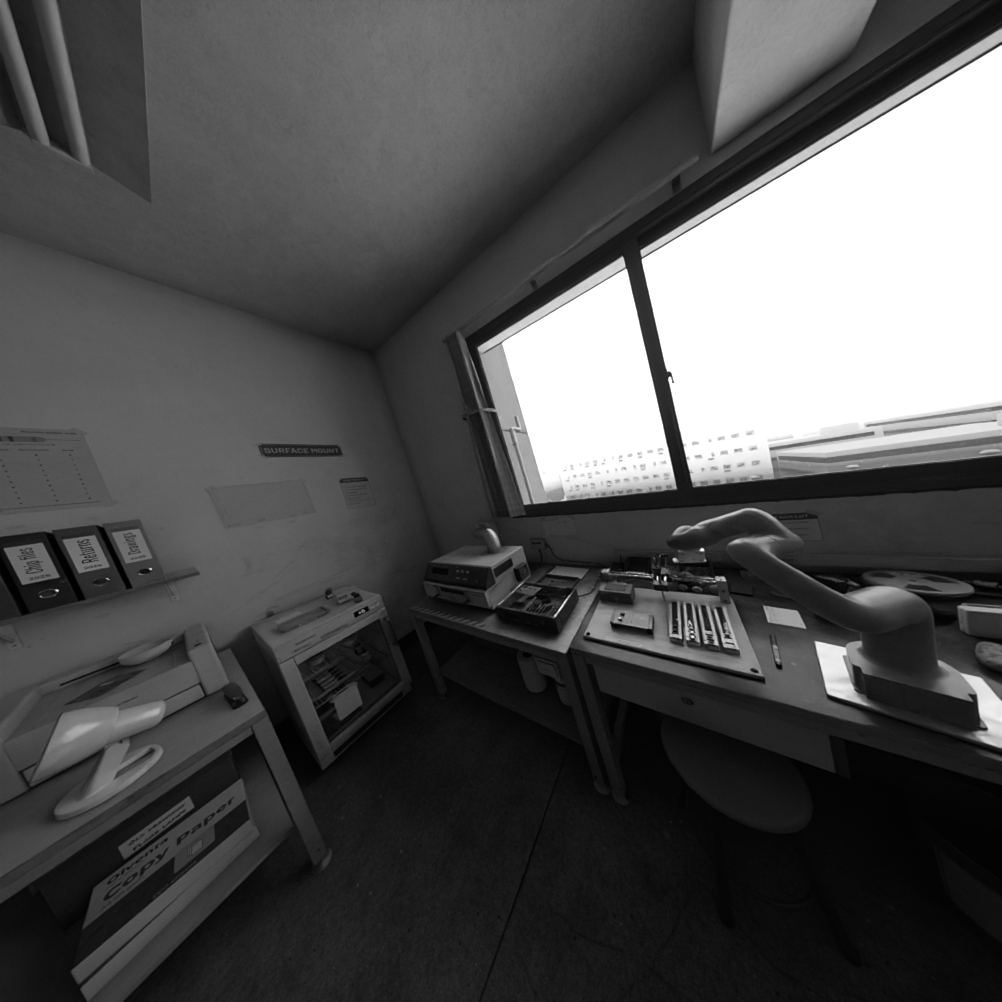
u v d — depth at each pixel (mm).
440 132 913
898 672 482
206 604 1204
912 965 520
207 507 1263
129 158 641
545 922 645
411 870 777
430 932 661
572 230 1150
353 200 1069
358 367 2053
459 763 1055
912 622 450
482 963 605
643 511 1280
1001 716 435
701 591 964
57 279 1048
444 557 1511
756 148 818
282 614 1355
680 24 772
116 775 641
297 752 1234
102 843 728
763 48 650
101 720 611
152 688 799
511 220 1267
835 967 531
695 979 544
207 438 1306
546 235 1213
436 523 2271
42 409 972
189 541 1198
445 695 1411
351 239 1222
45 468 954
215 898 682
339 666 1418
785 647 660
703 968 554
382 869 790
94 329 1096
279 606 1408
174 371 1258
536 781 946
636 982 552
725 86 707
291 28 670
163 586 1117
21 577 749
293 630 1137
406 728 1259
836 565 930
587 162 1060
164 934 635
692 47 821
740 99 740
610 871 708
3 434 906
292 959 657
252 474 1419
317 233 1170
